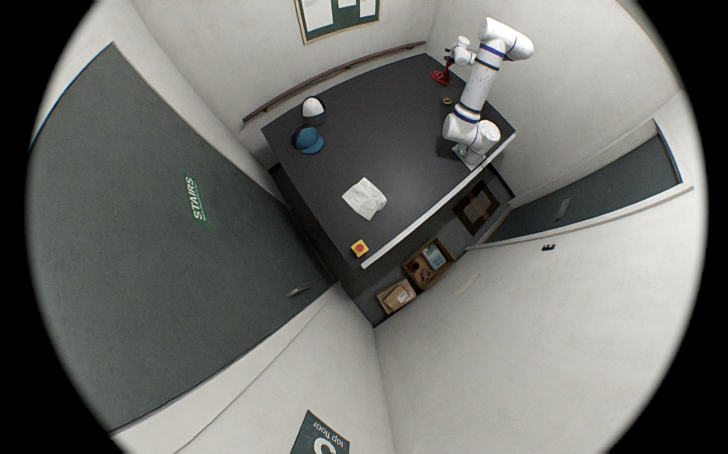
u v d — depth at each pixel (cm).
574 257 51.9
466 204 206.3
